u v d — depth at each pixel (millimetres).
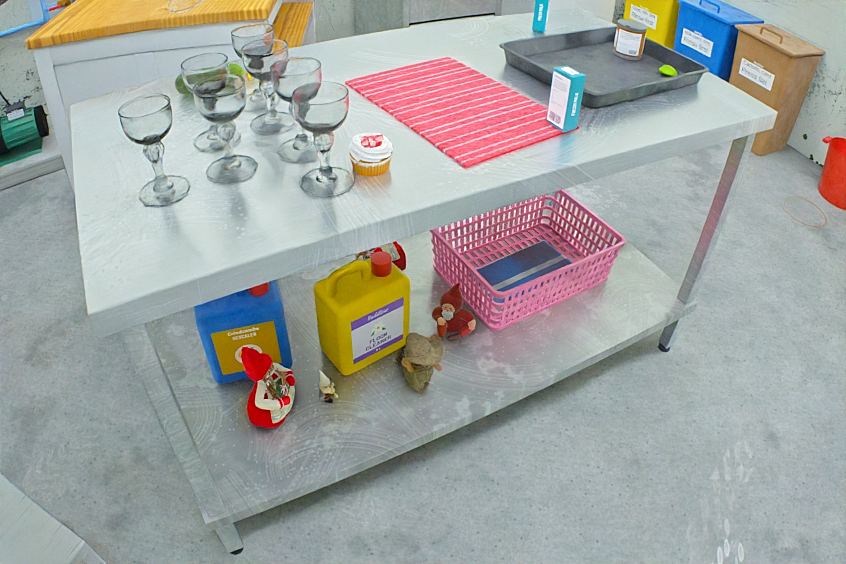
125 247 778
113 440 1454
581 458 1454
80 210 844
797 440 1461
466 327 1482
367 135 910
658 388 1617
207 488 1048
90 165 942
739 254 2075
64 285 1891
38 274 1931
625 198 2318
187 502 1339
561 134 1024
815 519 1273
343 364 1352
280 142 985
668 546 1262
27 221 2170
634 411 1560
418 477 1417
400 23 2671
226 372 1328
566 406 1576
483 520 1332
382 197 866
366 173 901
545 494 1381
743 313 1842
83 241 787
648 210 2262
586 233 1808
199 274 739
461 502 1367
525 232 1804
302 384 1369
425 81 1165
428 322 1522
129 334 762
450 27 1435
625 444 1482
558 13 1577
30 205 2254
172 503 1334
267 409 1220
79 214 836
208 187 885
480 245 1734
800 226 2233
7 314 1779
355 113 1064
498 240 1761
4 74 2357
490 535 1303
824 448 1433
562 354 1447
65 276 1926
